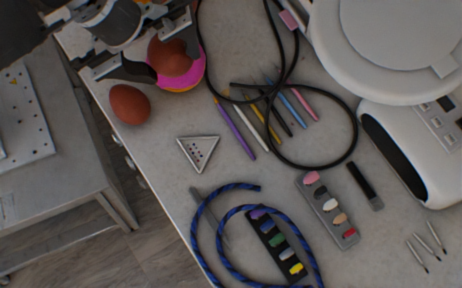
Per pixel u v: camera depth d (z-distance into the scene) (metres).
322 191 1.020
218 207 1.052
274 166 1.074
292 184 1.064
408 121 1.003
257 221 1.038
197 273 1.770
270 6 1.168
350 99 1.111
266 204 1.054
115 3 0.673
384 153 1.077
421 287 1.013
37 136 1.383
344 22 0.687
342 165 1.074
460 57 0.682
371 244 1.034
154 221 1.815
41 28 0.625
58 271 1.773
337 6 0.699
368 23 0.687
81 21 0.675
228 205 1.053
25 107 1.404
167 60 0.771
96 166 1.373
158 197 1.058
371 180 1.066
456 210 1.051
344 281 1.015
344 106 1.100
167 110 1.105
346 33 0.683
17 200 1.350
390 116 1.012
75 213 1.822
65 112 1.411
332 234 1.032
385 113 1.016
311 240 1.035
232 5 1.168
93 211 1.824
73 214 1.822
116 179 1.709
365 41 0.680
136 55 1.137
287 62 1.133
